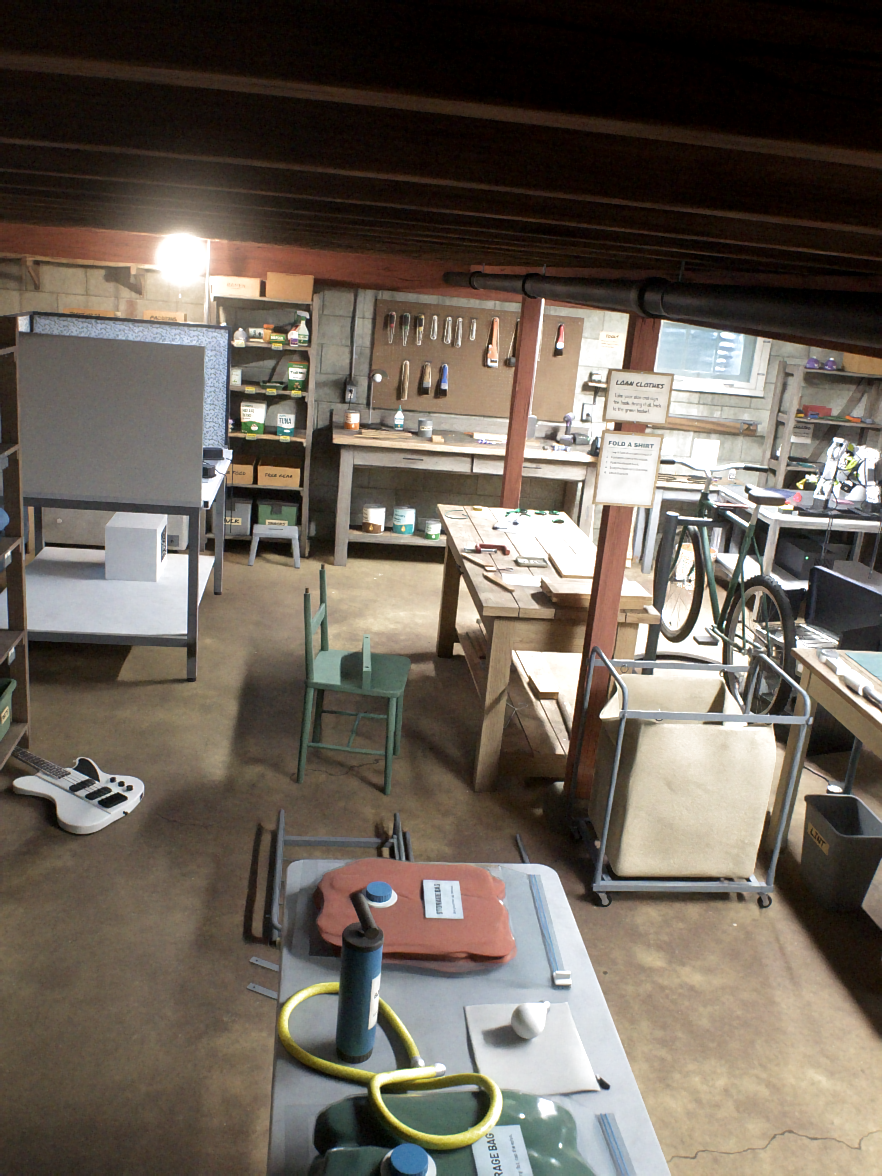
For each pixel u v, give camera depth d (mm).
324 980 1873
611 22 436
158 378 4474
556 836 3874
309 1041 1720
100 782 3863
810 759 4737
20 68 449
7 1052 2580
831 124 459
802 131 458
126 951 3007
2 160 1145
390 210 1589
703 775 3344
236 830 3707
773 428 7680
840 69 452
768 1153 2492
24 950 2964
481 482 7650
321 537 7653
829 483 6529
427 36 430
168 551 7025
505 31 432
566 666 5612
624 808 3374
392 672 4106
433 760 4387
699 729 3298
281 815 3657
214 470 5171
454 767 4343
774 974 3181
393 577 6922
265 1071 2610
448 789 4152
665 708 3719
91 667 4997
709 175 848
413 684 5171
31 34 413
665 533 4765
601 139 830
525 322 5312
